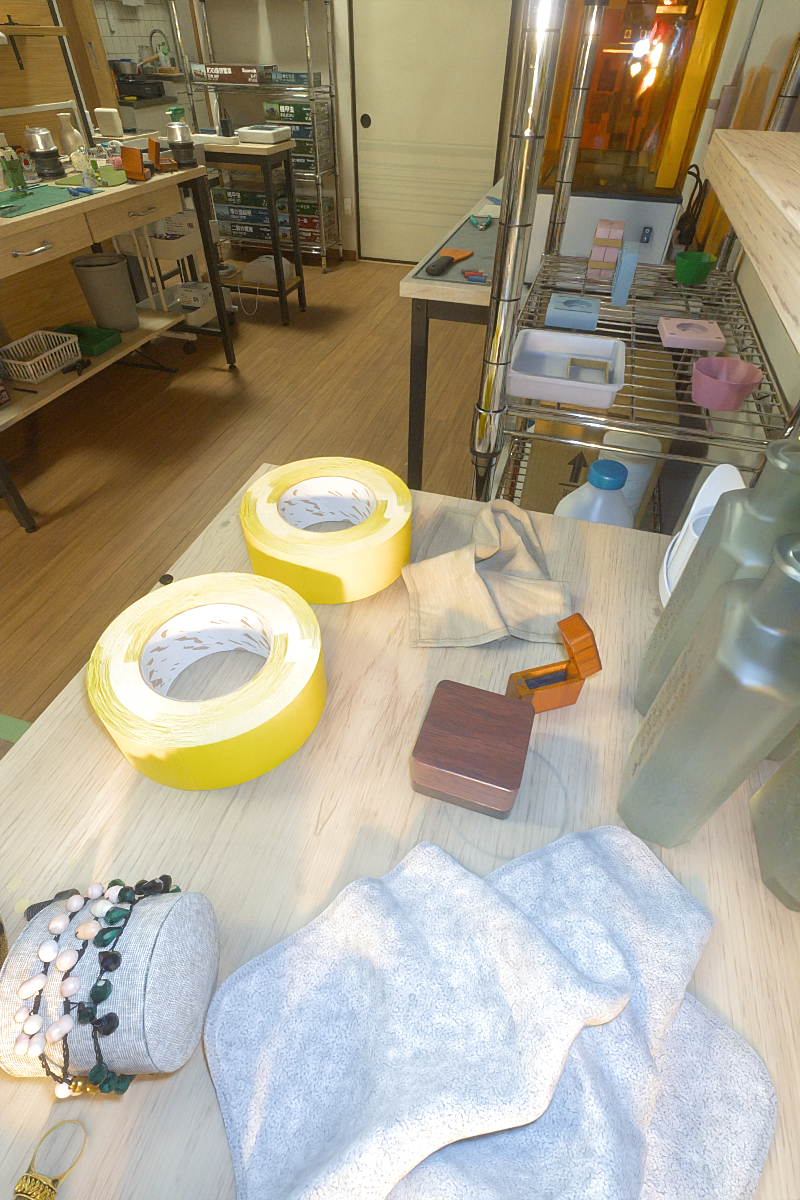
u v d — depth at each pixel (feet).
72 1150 0.734
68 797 1.071
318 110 10.122
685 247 3.634
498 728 1.056
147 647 1.139
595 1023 0.733
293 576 1.386
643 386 1.854
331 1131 0.721
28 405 5.997
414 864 0.968
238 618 1.246
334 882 0.971
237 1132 0.743
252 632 1.263
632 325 2.252
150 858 0.994
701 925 0.901
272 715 1.019
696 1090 0.779
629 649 1.352
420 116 10.391
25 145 6.568
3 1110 0.760
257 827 1.036
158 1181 0.715
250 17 10.063
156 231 8.558
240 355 8.629
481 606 1.354
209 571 1.524
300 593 1.422
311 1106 0.759
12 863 0.985
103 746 1.148
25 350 7.111
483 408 1.710
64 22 10.865
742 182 0.719
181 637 1.232
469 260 3.777
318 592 1.411
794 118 2.444
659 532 3.024
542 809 1.068
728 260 2.748
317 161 10.336
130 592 4.963
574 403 1.732
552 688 1.158
